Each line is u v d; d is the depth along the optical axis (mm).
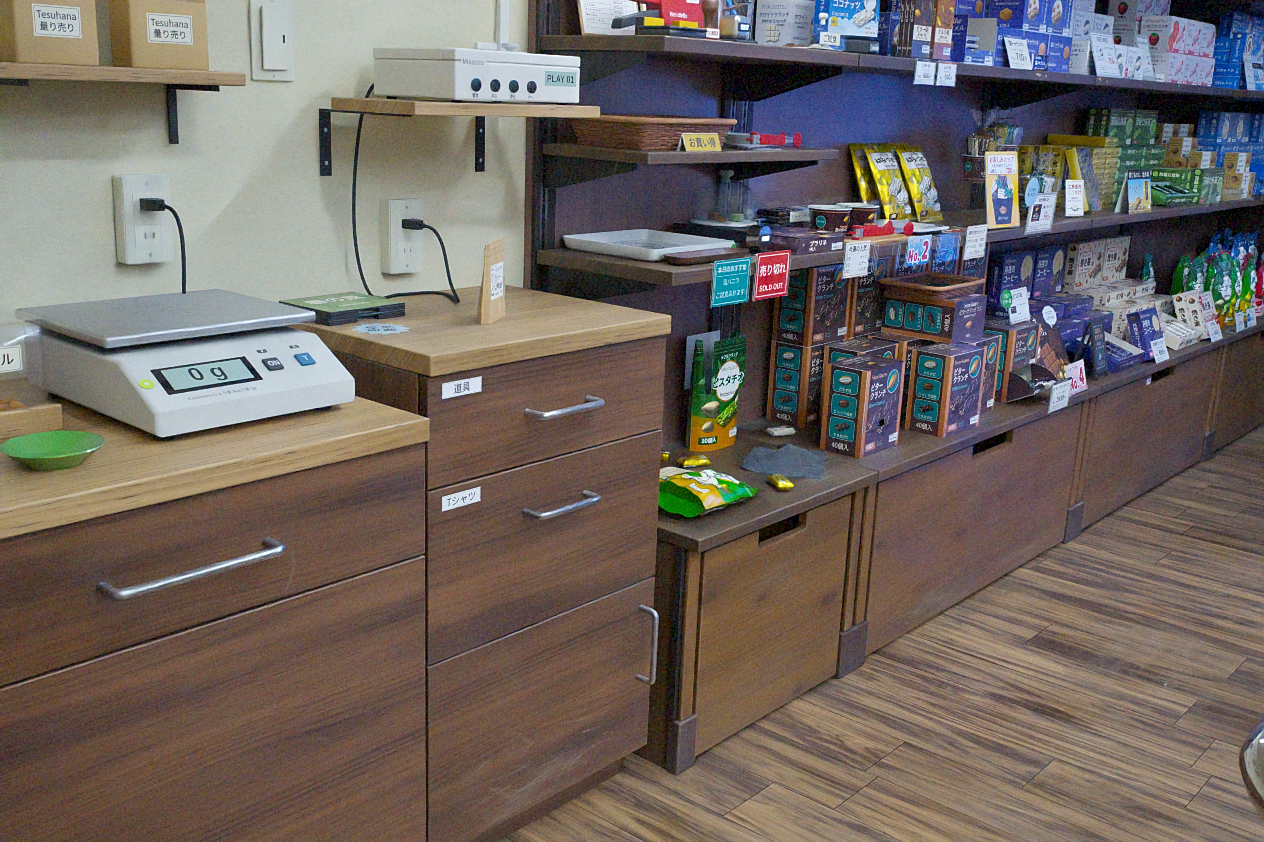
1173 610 3093
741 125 2657
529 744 1954
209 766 1387
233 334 1541
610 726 2105
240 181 1828
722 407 2652
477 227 2193
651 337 1984
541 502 1864
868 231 2600
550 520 1887
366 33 1942
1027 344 3214
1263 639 2943
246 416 1427
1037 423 3215
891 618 2797
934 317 2945
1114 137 3746
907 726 2465
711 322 2719
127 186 1672
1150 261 4565
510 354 1743
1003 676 2698
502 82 1846
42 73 1454
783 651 2463
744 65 2588
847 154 3013
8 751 1207
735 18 2168
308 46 1869
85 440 1320
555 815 2115
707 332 2679
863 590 2664
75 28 1507
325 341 1785
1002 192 2976
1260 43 4312
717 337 2711
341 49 1913
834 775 2275
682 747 2244
